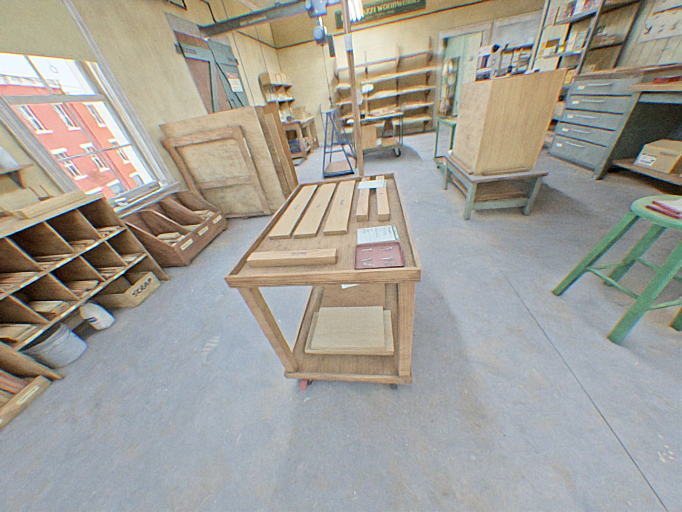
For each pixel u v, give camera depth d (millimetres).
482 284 1549
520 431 894
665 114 2259
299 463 919
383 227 853
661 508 687
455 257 1824
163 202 2552
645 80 2127
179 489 906
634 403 906
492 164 2014
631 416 875
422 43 5642
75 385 1379
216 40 3728
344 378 1013
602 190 2340
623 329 1062
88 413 1221
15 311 1343
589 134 2704
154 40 2647
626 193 2222
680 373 962
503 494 766
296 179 3558
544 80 1634
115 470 989
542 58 3511
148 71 2561
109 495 920
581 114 2793
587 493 737
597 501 720
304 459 927
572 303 1323
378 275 616
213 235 2721
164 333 1626
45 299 1585
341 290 1461
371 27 5571
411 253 689
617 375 994
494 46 1914
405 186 3282
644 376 975
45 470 1026
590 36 2706
